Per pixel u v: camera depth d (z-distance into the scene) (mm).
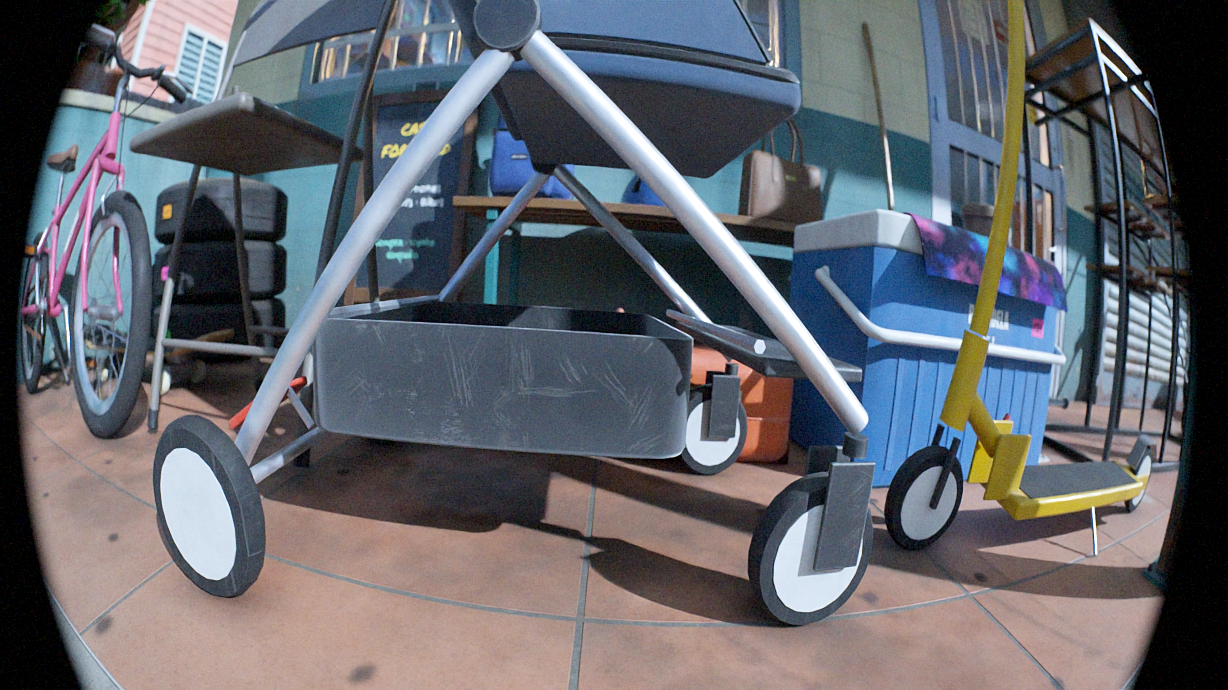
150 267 538
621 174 1662
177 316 1115
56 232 527
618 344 393
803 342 361
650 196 1372
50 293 518
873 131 1622
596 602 438
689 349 409
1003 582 419
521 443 398
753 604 441
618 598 447
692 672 350
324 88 1619
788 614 394
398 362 383
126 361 506
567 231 1688
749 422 823
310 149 677
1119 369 654
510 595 436
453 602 413
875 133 1622
